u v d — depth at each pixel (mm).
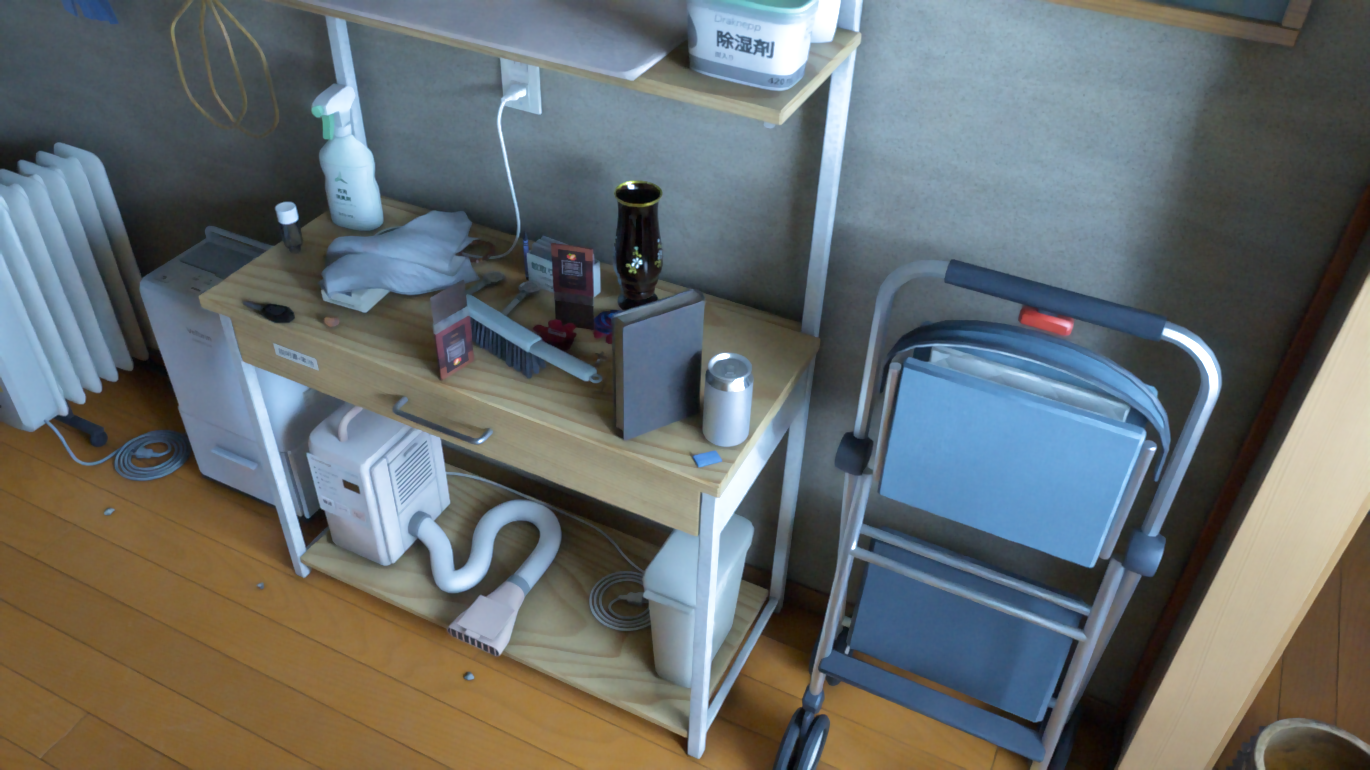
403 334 1727
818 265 1677
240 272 1848
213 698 2014
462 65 1826
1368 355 1181
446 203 2027
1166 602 1798
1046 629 1705
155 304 2100
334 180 1906
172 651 2091
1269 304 1442
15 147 2566
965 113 1482
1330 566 1454
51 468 2463
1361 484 1269
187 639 2113
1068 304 1313
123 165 2414
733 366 1492
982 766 1950
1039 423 1348
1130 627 1863
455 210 2027
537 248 1799
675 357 1506
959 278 1358
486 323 1666
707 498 1537
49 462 2478
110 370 2532
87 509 2369
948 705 1704
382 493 2058
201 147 2256
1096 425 1314
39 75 2366
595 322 1731
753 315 1794
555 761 1934
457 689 2043
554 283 1709
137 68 2206
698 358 1532
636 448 1538
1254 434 1535
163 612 2162
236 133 2182
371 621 2159
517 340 1630
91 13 2106
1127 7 1296
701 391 1639
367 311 1766
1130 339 1561
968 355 1406
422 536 2171
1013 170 1497
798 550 2131
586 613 2107
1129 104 1379
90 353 2516
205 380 2177
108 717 1977
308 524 2354
